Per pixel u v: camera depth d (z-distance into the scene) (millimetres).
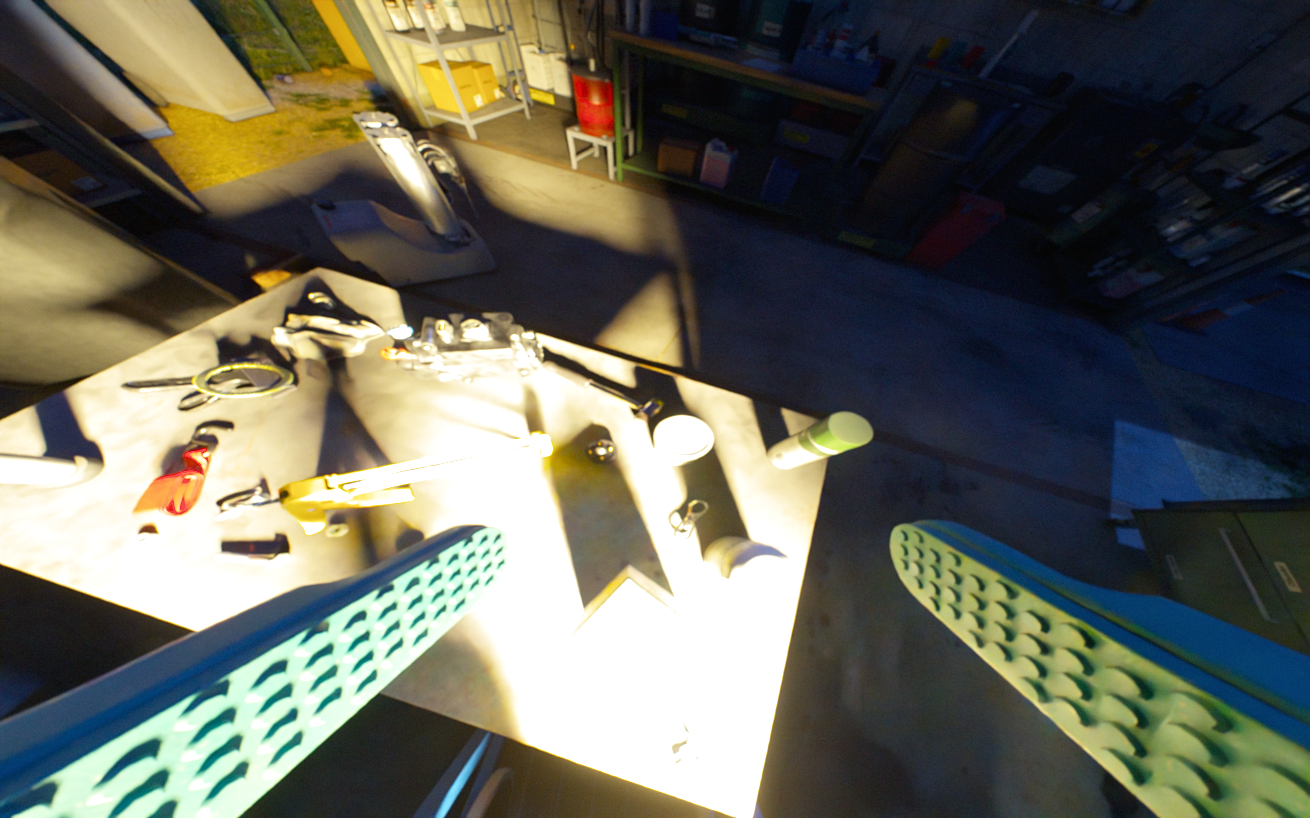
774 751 955
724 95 3711
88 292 864
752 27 2854
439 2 2400
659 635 317
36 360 895
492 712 359
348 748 845
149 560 388
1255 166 2016
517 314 1740
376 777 825
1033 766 1020
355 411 521
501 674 377
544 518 474
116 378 496
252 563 400
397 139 1217
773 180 2378
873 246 2557
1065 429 1852
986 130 1838
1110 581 1391
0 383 902
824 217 2862
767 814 886
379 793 812
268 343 564
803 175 3302
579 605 423
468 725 897
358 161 2313
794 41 2910
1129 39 2635
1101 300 2475
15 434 438
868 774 957
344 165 2262
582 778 775
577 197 2465
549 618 412
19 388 938
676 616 328
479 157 2583
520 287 1854
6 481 375
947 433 1712
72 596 923
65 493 411
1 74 1231
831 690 1051
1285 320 3041
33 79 1730
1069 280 2580
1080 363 2219
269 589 389
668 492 521
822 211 2920
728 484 543
